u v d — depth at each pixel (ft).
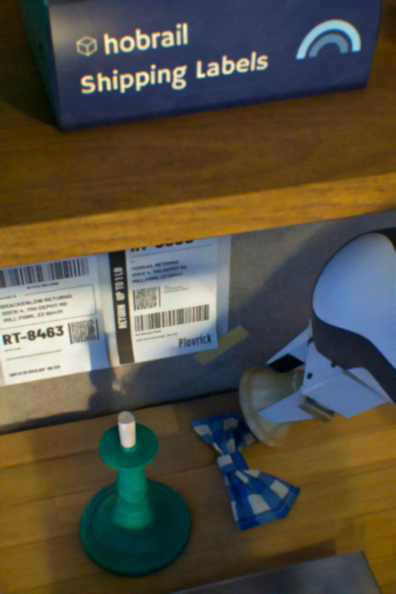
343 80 1.422
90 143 1.306
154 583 2.298
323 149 1.293
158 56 1.283
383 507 2.490
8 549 2.379
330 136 1.324
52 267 2.353
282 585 2.151
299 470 2.595
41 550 2.377
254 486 2.504
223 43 1.302
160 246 2.400
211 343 2.686
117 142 1.308
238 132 1.333
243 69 1.345
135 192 1.199
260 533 2.421
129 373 2.735
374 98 1.423
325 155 1.279
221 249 2.469
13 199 1.185
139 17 1.238
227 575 2.317
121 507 2.318
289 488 2.531
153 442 2.179
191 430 2.718
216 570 2.329
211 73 1.333
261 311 2.694
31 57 1.547
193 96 1.354
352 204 1.258
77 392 2.734
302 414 2.350
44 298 2.422
